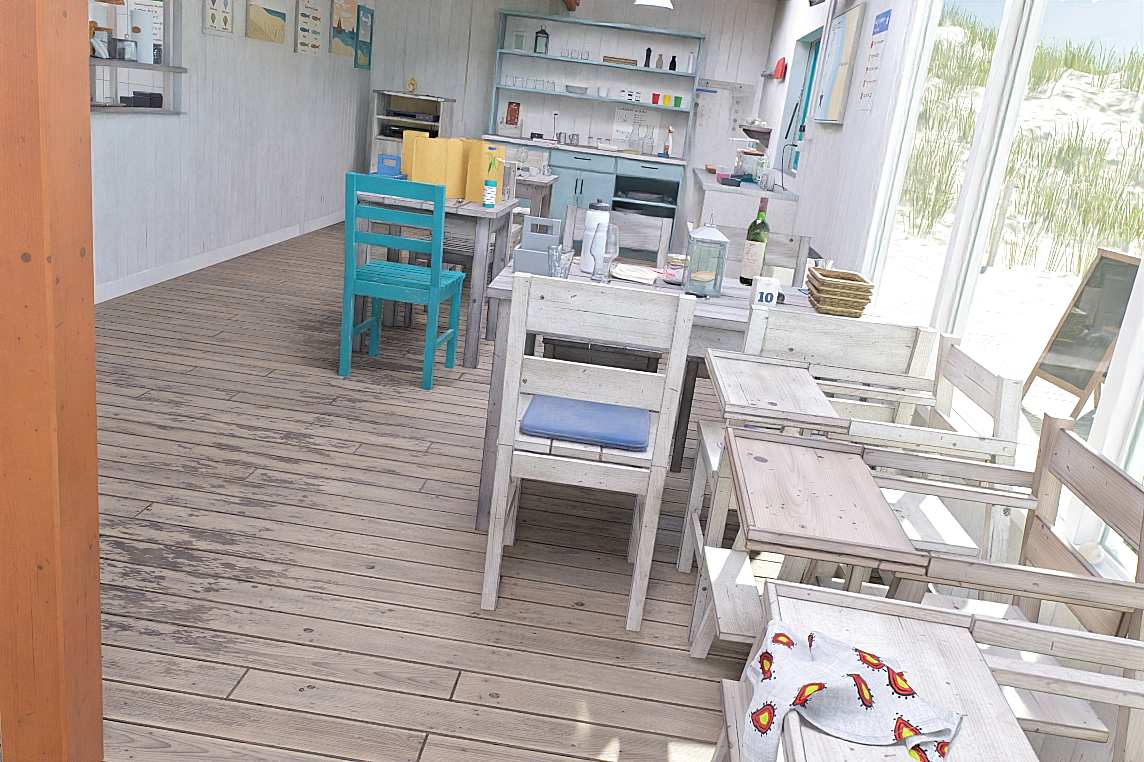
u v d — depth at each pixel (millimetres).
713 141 8707
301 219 7574
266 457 3225
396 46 8725
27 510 1502
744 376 1986
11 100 1324
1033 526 1535
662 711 2128
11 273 1394
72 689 1620
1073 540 1813
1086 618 1332
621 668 2271
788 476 1444
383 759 1866
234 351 4351
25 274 1393
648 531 2358
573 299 2176
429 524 2886
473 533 2871
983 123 2649
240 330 4702
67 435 1496
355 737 1917
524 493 3206
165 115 5256
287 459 3230
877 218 3777
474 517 2973
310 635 2242
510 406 2280
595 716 2080
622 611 2530
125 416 3422
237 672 2074
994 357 6357
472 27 8621
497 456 2330
